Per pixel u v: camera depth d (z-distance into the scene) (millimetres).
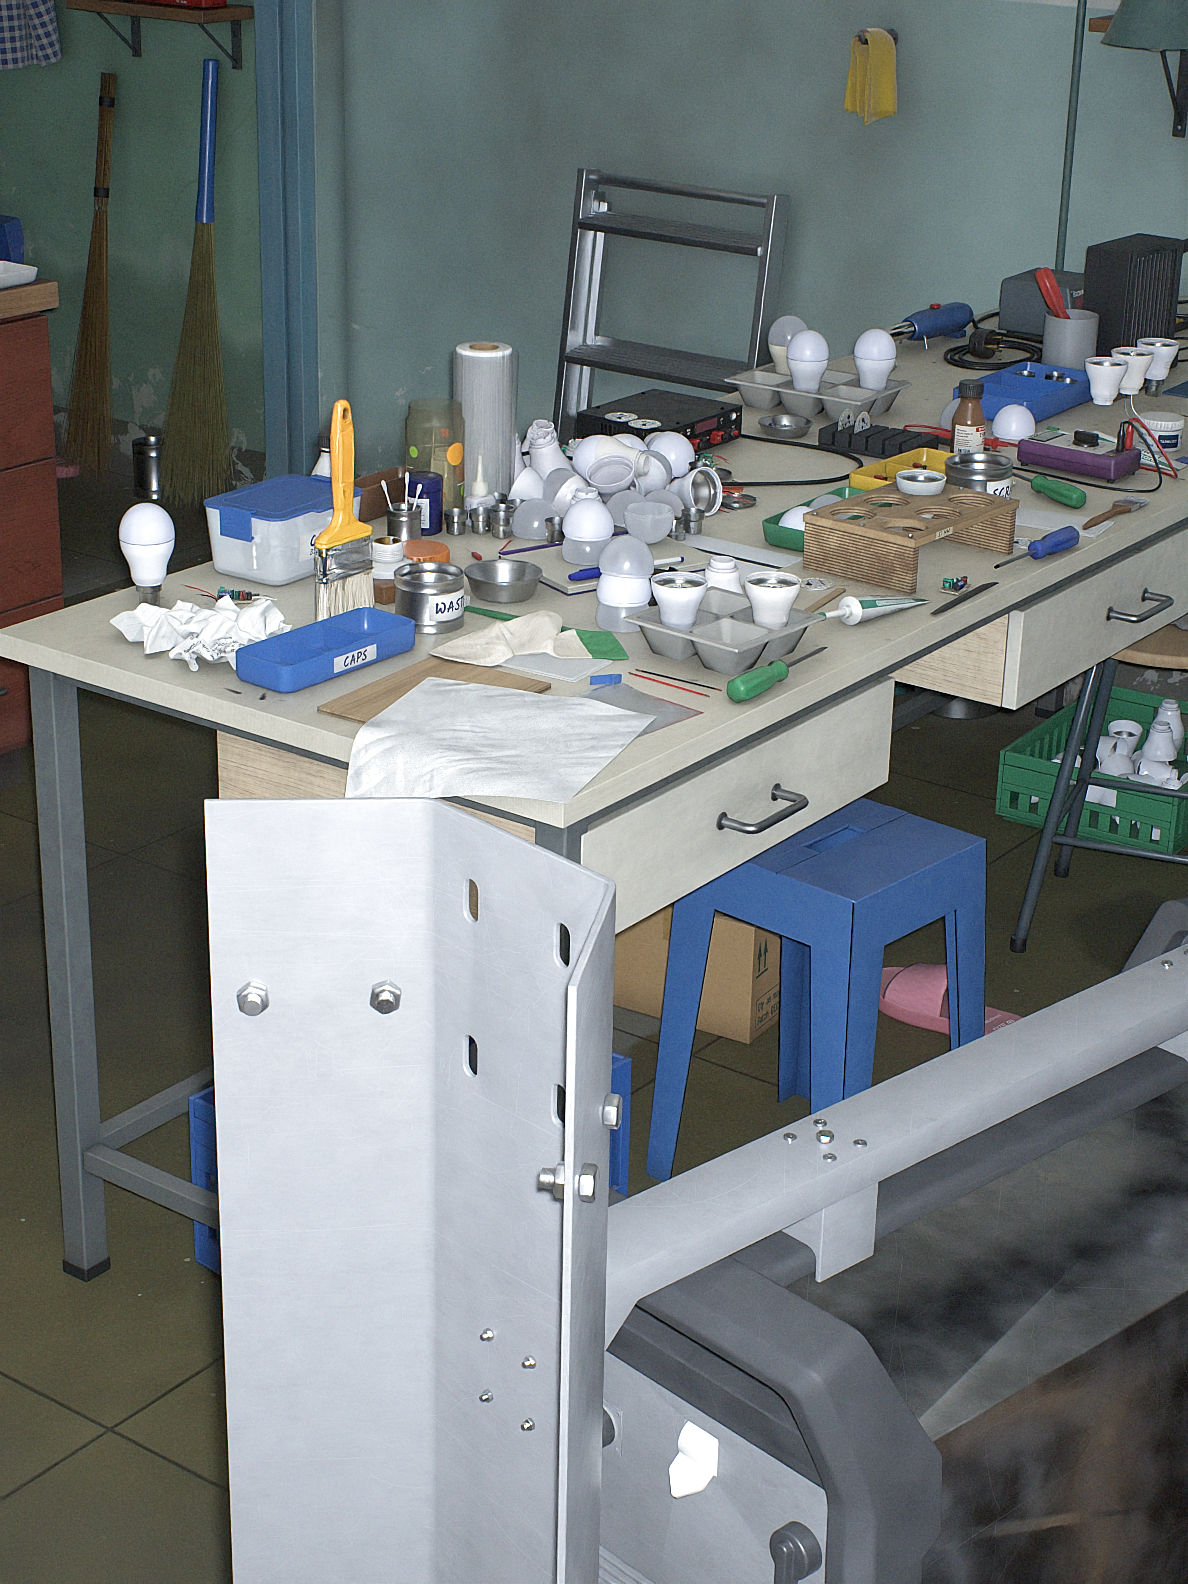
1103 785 4000
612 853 2439
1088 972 3789
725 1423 1471
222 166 5641
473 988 1317
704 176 4936
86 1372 2835
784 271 4893
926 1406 1462
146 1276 3010
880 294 4788
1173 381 3850
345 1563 1473
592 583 2877
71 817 2799
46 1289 2981
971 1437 1454
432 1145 1377
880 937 2977
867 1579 1396
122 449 6076
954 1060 1592
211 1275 3015
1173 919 1878
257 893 1319
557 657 2658
